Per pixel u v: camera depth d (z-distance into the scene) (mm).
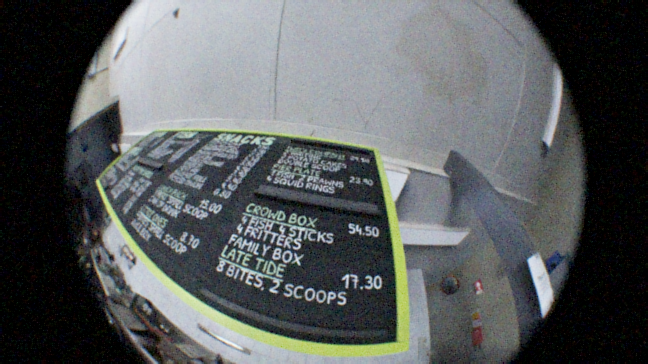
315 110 1008
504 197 971
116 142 1426
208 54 758
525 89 391
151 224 295
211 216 390
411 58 691
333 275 319
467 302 1311
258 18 614
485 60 485
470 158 982
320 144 768
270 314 229
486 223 538
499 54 378
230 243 341
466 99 732
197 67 818
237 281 270
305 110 1015
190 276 239
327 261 346
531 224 1012
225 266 290
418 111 889
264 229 393
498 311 611
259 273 298
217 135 809
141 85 814
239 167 587
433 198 1134
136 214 291
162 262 229
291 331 207
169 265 233
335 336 207
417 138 1002
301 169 618
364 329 212
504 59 375
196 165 565
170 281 198
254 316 205
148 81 808
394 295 280
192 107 1051
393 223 442
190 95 977
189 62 777
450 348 941
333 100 951
